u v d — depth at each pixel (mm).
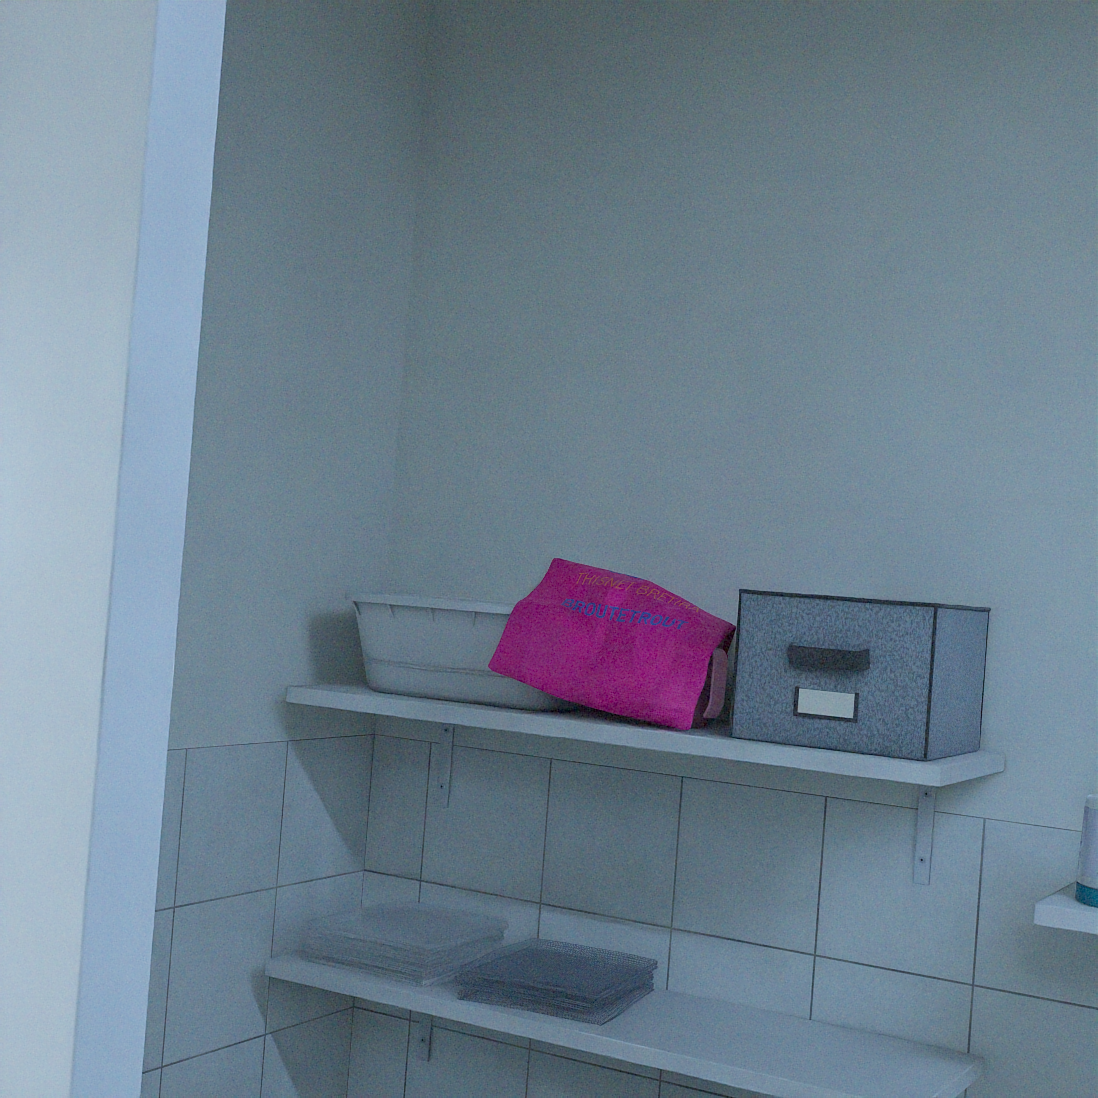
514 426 2322
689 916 2149
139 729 666
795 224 2127
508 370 2332
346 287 2297
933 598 2011
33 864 661
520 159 2341
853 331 2080
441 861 2344
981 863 1965
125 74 659
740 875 2117
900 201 2059
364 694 2116
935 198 2036
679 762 2168
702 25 2209
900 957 2008
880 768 1763
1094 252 1937
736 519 2146
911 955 2001
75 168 670
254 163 2116
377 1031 2383
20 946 662
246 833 2176
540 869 2264
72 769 653
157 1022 2048
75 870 649
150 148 653
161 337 664
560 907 2245
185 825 2073
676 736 1884
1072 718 1922
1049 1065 1914
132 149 655
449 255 2393
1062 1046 1908
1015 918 1942
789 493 2112
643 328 2229
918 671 1772
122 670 656
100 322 659
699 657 1924
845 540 2071
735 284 2165
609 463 2244
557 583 2070
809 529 2095
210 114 682
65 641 659
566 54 2312
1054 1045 1912
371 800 2410
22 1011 660
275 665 2209
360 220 2316
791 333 2122
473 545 2346
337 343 2286
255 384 2142
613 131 2268
